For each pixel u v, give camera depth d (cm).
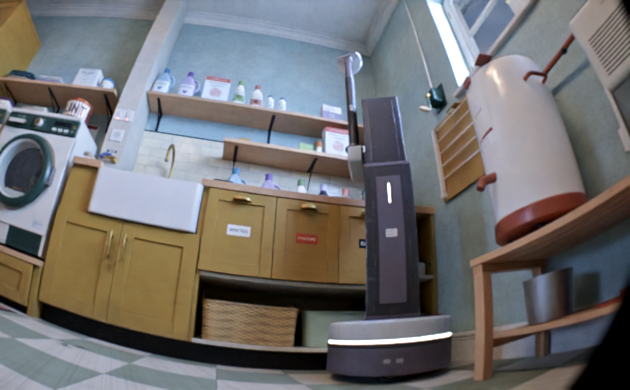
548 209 65.1
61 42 270.6
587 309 52.1
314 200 172.1
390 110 155.3
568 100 90.9
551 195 66.1
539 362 65.5
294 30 318.2
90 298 126.9
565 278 60.5
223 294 196.1
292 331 145.5
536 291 65.6
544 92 80.9
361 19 301.3
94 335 123.4
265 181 217.8
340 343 106.9
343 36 322.6
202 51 291.6
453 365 110.4
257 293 193.5
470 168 152.4
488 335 74.1
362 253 163.6
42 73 249.5
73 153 165.2
